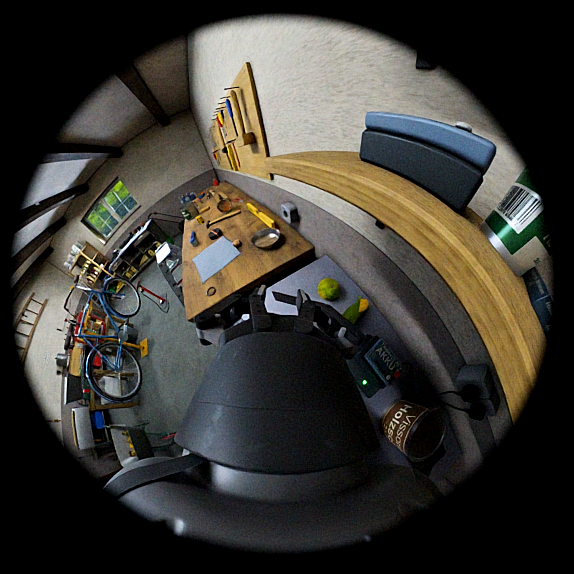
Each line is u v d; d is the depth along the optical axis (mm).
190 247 783
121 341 754
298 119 192
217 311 96
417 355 264
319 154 112
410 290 245
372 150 70
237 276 585
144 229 1715
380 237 270
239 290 561
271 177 531
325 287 412
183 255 754
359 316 353
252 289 627
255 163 544
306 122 188
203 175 2090
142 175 1193
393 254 257
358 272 423
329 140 195
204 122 720
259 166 535
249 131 360
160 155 1151
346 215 334
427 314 208
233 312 128
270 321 83
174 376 1088
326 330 122
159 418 735
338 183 73
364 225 297
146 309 1676
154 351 1266
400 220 51
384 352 247
